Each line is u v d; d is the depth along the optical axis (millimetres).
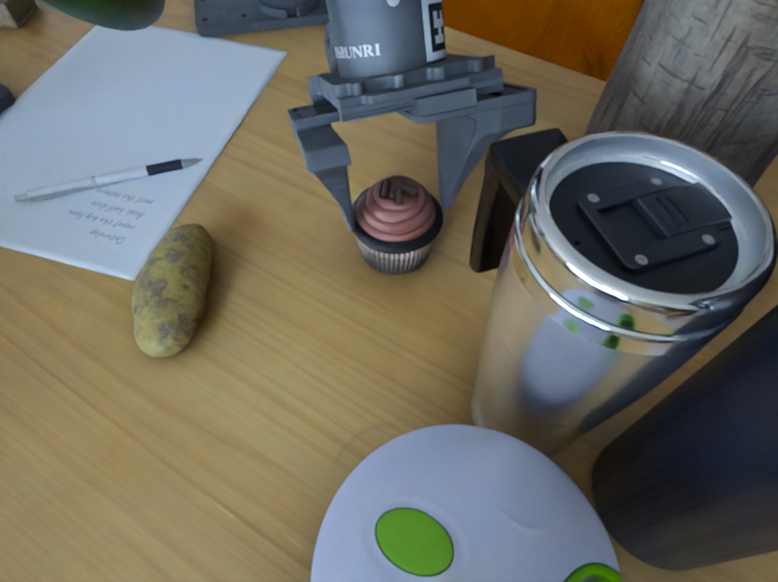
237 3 564
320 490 298
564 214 182
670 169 195
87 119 471
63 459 305
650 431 238
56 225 402
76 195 420
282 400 327
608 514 280
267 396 328
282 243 396
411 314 363
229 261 386
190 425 317
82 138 457
